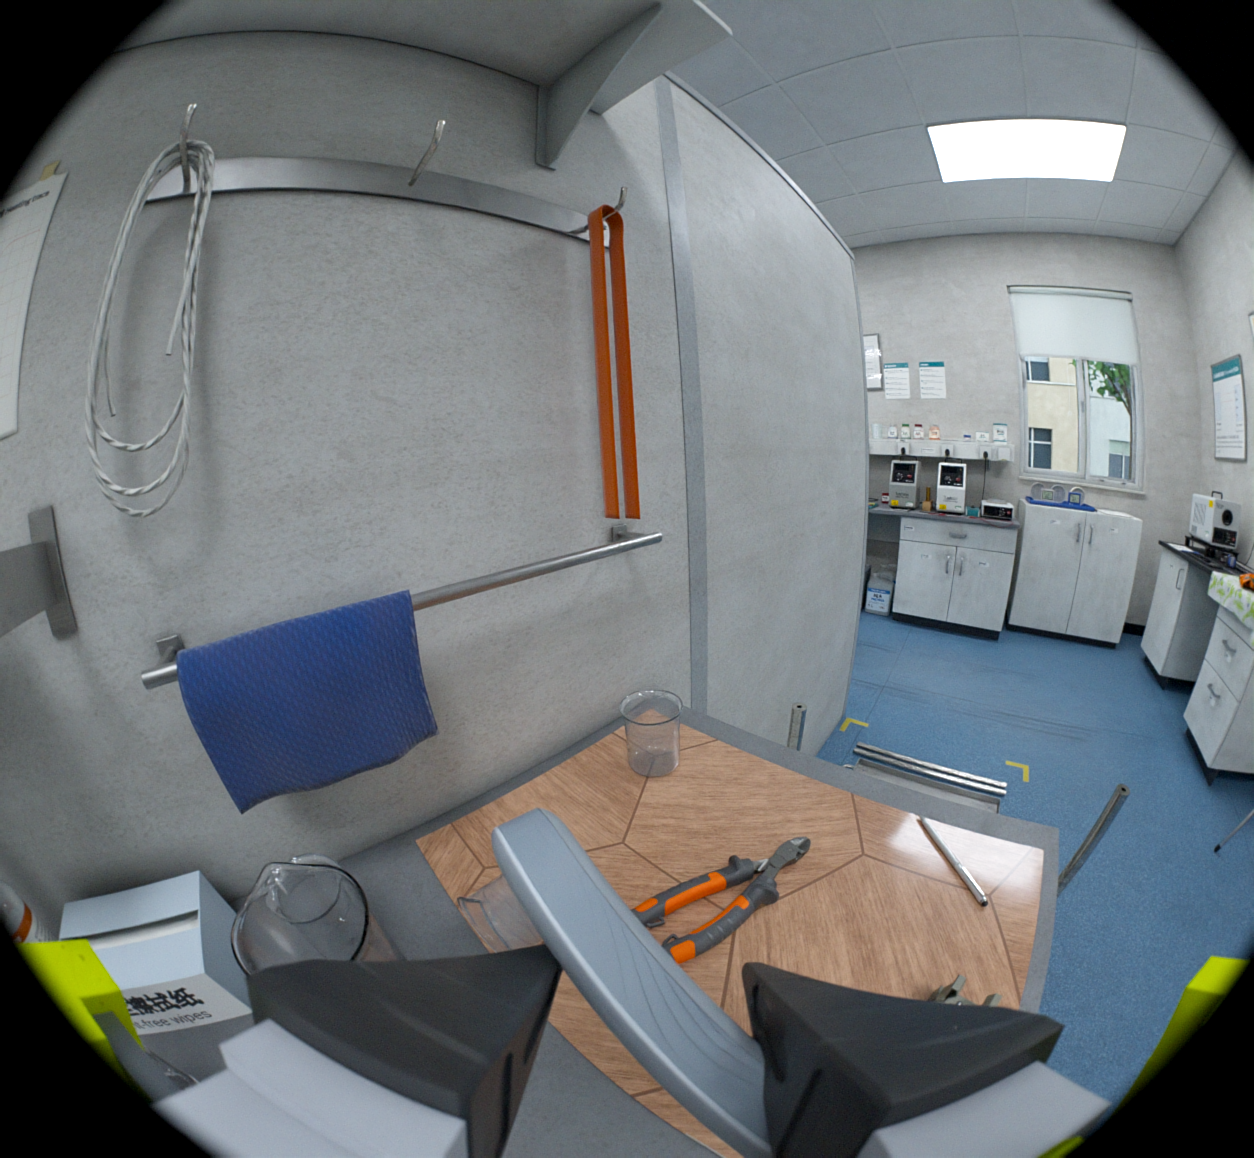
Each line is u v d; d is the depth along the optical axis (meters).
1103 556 1.613
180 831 0.180
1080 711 1.247
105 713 0.141
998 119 0.754
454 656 0.401
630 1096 0.122
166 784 0.179
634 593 0.586
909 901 0.242
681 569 0.657
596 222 0.392
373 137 0.224
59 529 0.109
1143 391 1.353
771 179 0.760
